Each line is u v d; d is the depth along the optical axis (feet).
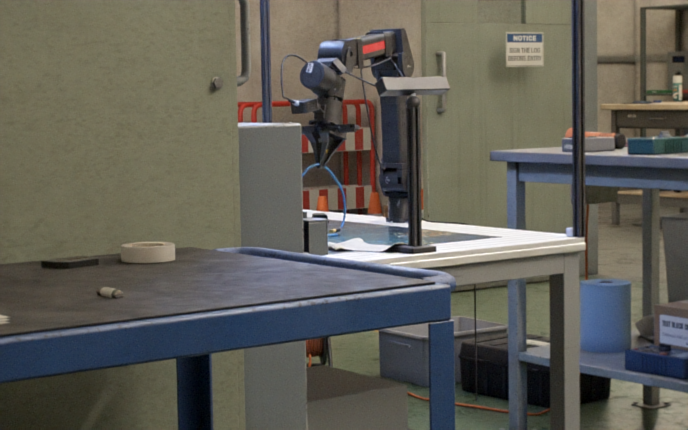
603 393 16.339
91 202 6.252
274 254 6.087
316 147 10.722
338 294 4.790
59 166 6.156
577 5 10.180
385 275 5.207
